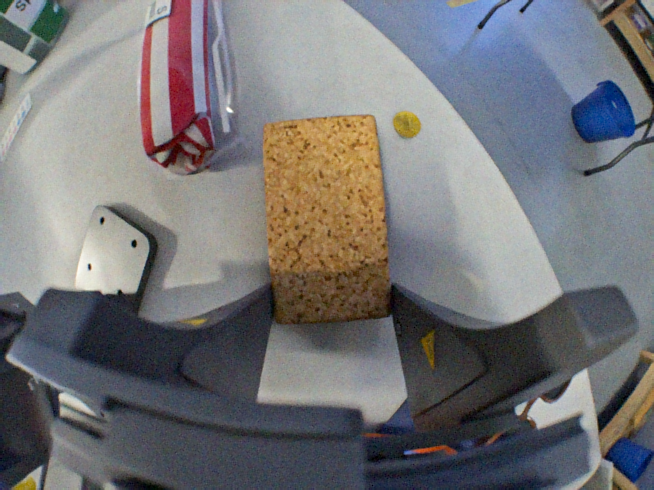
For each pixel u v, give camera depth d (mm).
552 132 876
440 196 162
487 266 163
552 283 162
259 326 116
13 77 163
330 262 135
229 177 164
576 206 884
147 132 112
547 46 858
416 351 100
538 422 166
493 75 873
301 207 134
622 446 607
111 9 160
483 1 857
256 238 165
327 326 165
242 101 162
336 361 166
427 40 874
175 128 112
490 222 162
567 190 882
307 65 161
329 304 136
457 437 57
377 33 159
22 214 168
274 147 134
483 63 872
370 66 160
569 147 876
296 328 166
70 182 166
